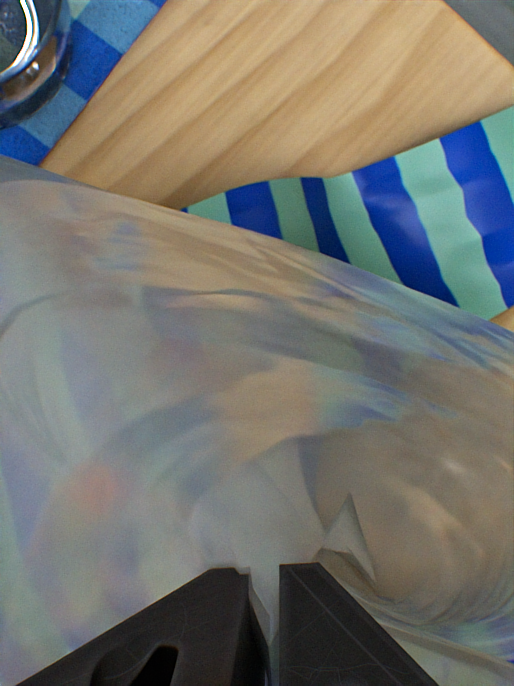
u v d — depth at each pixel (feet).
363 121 1.472
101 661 0.377
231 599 0.413
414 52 1.477
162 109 1.462
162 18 1.464
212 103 1.464
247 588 0.426
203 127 1.463
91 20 1.450
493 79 1.480
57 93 1.446
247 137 1.465
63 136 1.456
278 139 1.467
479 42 1.481
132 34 1.451
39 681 0.365
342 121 1.471
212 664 0.367
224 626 0.392
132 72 1.461
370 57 1.474
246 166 1.465
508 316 1.475
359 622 0.415
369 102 1.473
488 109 1.479
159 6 1.454
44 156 1.448
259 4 1.470
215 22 1.467
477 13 4.147
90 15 1.450
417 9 1.478
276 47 1.469
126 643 0.387
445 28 1.479
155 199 1.459
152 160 1.460
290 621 0.419
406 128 1.474
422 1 1.478
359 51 1.474
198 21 1.466
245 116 1.466
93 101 1.458
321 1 1.473
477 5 4.148
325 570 0.435
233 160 1.464
